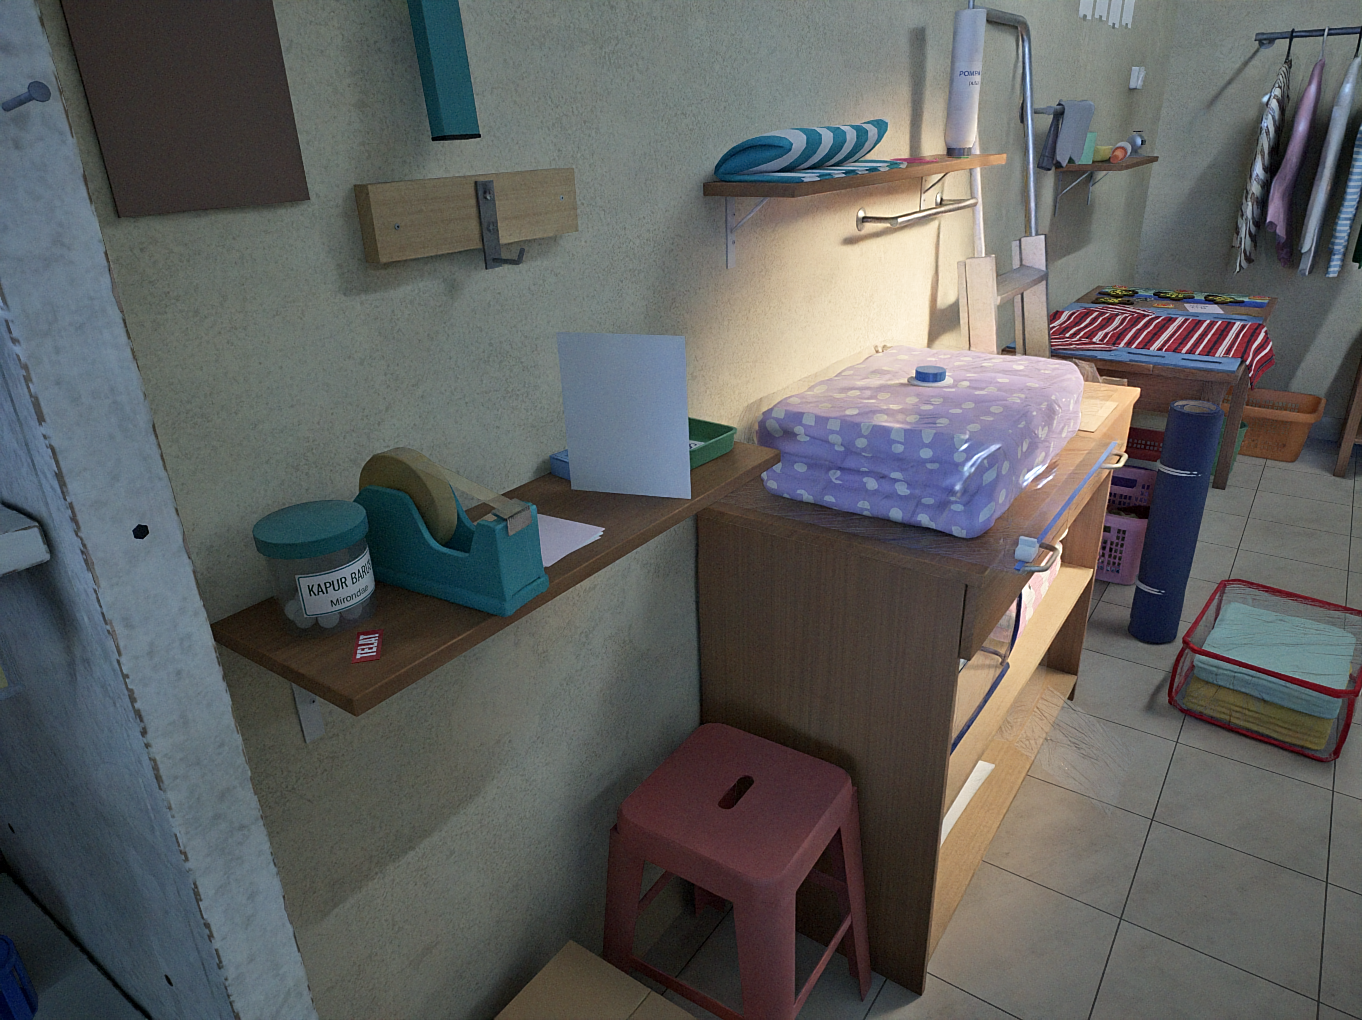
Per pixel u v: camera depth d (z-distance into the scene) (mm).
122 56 653
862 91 1601
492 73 931
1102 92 2974
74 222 327
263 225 768
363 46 808
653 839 1222
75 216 327
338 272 834
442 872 1120
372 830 1011
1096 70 2857
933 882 1394
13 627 447
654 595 1385
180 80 687
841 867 1428
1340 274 3685
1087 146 2658
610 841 1279
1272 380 3949
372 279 865
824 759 1437
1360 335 3715
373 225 831
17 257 315
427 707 1041
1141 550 2689
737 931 1186
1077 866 1741
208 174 717
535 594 824
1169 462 2278
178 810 407
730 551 1403
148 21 662
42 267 321
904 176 1463
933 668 1259
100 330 341
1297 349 3857
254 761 868
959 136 1787
